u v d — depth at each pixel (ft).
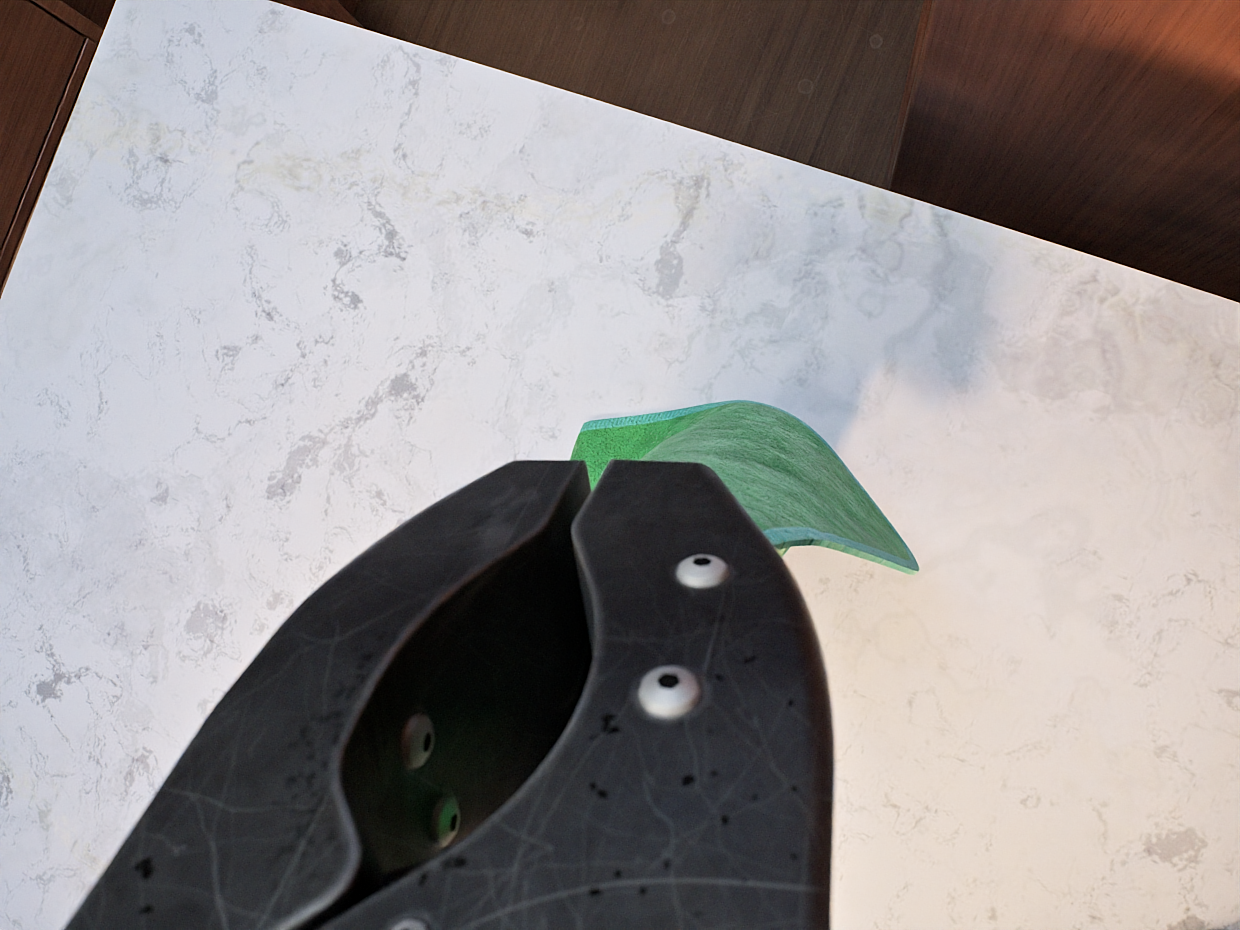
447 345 1.224
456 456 1.211
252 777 0.285
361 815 0.299
